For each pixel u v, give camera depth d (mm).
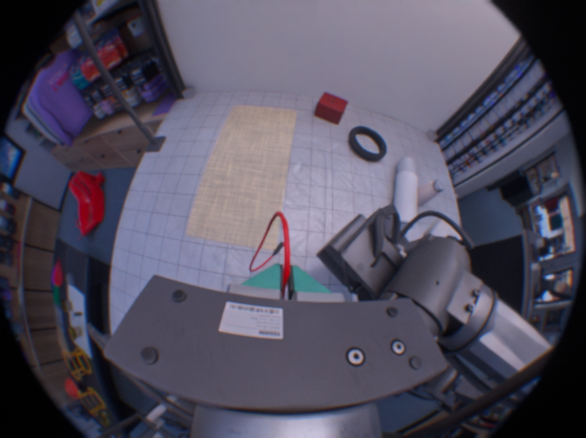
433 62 248
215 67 398
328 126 479
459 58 177
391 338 51
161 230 349
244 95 497
